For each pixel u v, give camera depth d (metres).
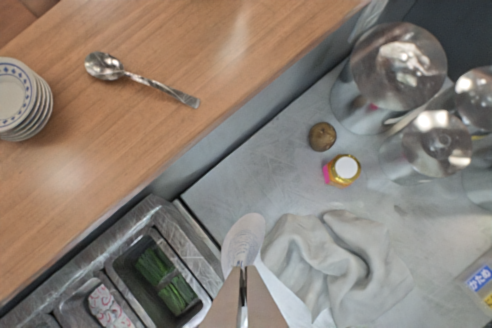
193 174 0.657
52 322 0.508
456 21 0.710
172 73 0.445
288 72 0.541
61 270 0.508
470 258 0.626
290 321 0.633
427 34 0.538
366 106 0.556
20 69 0.403
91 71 0.445
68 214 0.430
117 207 0.443
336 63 0.719
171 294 0.572
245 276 0.209
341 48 0.645
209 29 0.450
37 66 0.460
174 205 0.667
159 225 0.506
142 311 0.502
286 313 0.636
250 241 0.259
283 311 0.637
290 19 0.444
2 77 0.411
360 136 0.669
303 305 0.636
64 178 0.437
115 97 0.446
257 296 0.178
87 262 0.506
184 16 0.455
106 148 0.438
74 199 0.432
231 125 0.565
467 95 0.554
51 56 0.460
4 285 0.424
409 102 0.525
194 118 0.435
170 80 0.444
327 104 0.682
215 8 0.453
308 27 0.441
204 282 0.491
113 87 0.448
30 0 0.737
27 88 0.401
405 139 0.554
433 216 0.640
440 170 0.543
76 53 0.458
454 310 0.616
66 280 0.505
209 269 0.493
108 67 0.450
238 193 0.671
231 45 0.445
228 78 0.439
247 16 0.449
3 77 0.411
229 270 0.229
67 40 0.462
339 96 0.618
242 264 0.223
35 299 0.505
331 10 0.442
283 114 0.685
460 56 0.758
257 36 0.444
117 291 0.508
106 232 0.510
